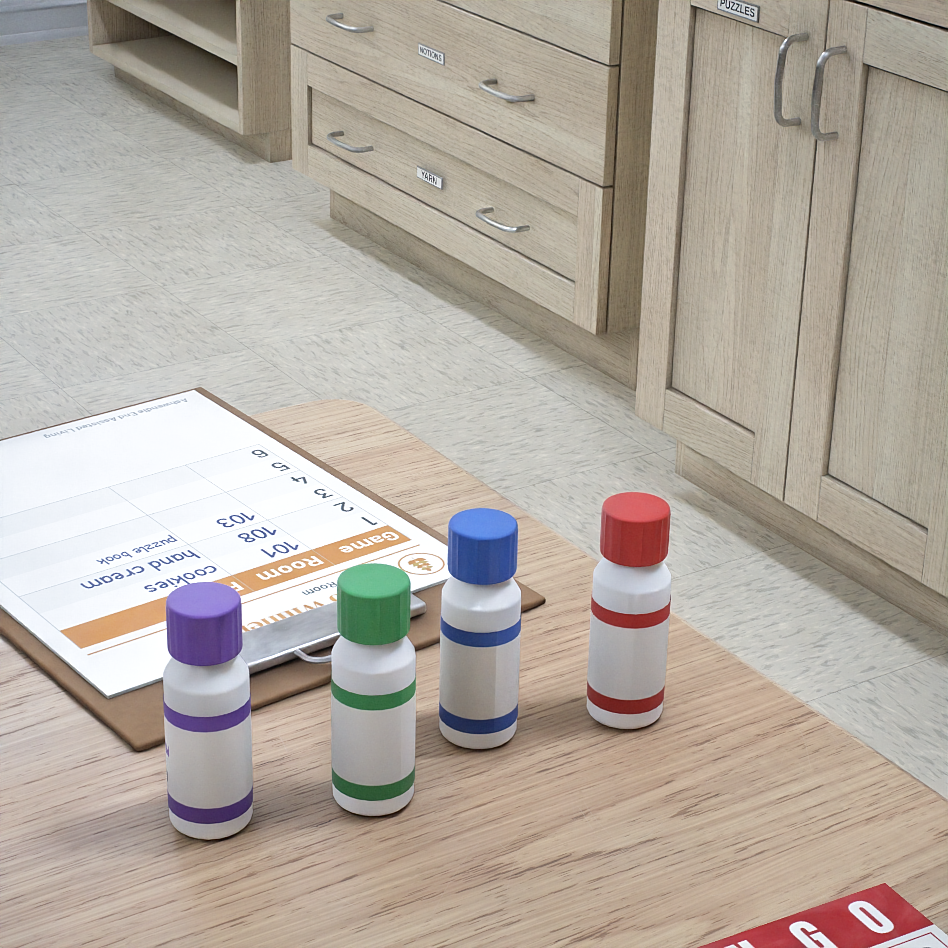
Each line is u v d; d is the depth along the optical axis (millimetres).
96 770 927
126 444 1210
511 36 3126
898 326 2406
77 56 4815
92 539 1106
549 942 828
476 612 915
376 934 830
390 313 3452
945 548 2410
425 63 3340
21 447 1204
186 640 843
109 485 1163
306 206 3919
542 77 3083
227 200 3939
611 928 836
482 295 3491
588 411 3121
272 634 1011
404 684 877
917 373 2397
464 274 3524
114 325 3380
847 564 2677
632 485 2904
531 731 962
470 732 941
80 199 3926
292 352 3297
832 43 2386
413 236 3635
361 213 3768
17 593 1053
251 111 4082
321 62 3616
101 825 890
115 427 1231
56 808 901
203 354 3282
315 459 1202
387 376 3221
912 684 2453
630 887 860
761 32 2493
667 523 929
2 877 857
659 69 2655
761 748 954
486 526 913
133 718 957
